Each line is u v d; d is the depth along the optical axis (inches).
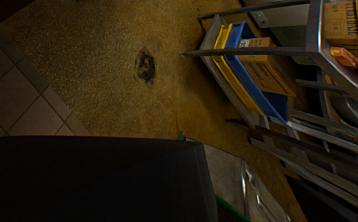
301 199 2.25
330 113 103.18
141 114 58.81
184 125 67.13
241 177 53.58
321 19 55.98
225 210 53.04
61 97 47.49
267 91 69.31
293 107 108.34
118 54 59.07
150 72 64.23
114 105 54.65
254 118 74.39
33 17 48.00
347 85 51.34
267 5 68.29
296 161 75.81
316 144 99.77
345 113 103.92
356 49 52.34
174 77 69.72
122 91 57.01
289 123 89.89
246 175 53.98
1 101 40.98
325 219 2.02
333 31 53.49
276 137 69.86
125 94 57.33
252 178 53.93
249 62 66.23
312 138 106.45
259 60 64.18
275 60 66.20
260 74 66.79
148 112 60.34
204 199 2.17
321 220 2.09
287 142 68.74
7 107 41.31
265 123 81.82
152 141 1.97
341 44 52.68
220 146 73.98
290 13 100.37
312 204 2.10
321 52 49.66
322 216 2.04
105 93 53.96
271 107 67.62
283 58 69.28
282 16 102.58
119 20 62.13
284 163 88.49
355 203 81.33
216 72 69.55
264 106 69.39
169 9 76.55
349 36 51.71
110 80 55.67
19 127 41.73
